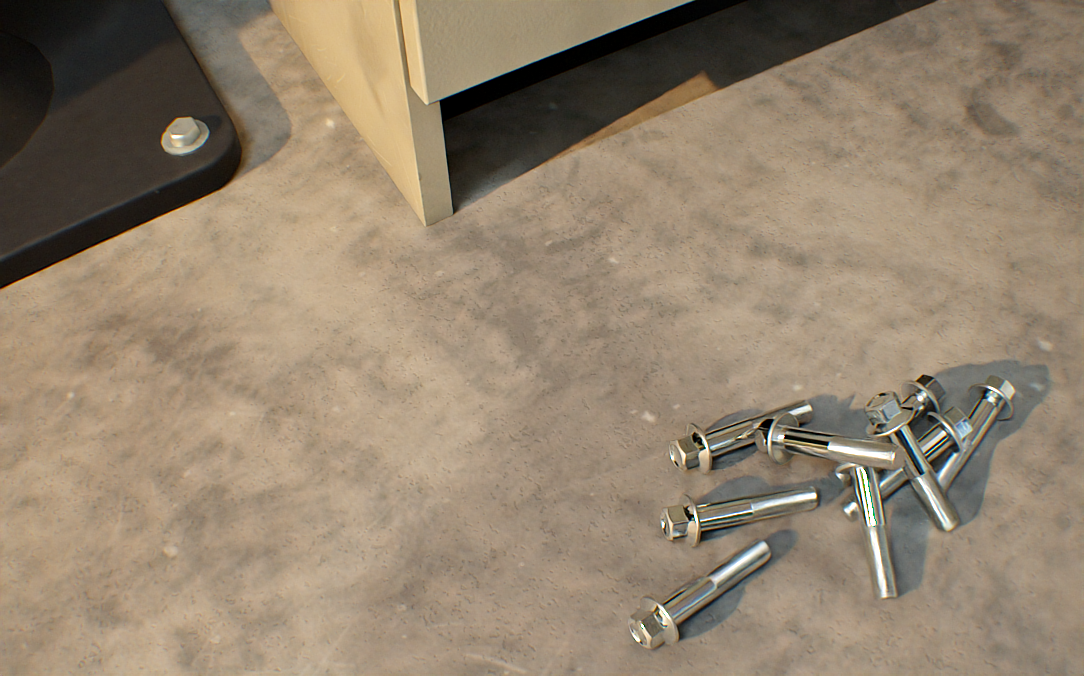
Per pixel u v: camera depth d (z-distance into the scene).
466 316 0.600
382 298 0.609
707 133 0.675
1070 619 0.493
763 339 0.588
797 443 0.518
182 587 0.514
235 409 0.570
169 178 0.635
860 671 0.484
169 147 0.647
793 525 0.526
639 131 0.677
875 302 0.600
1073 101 0.690
